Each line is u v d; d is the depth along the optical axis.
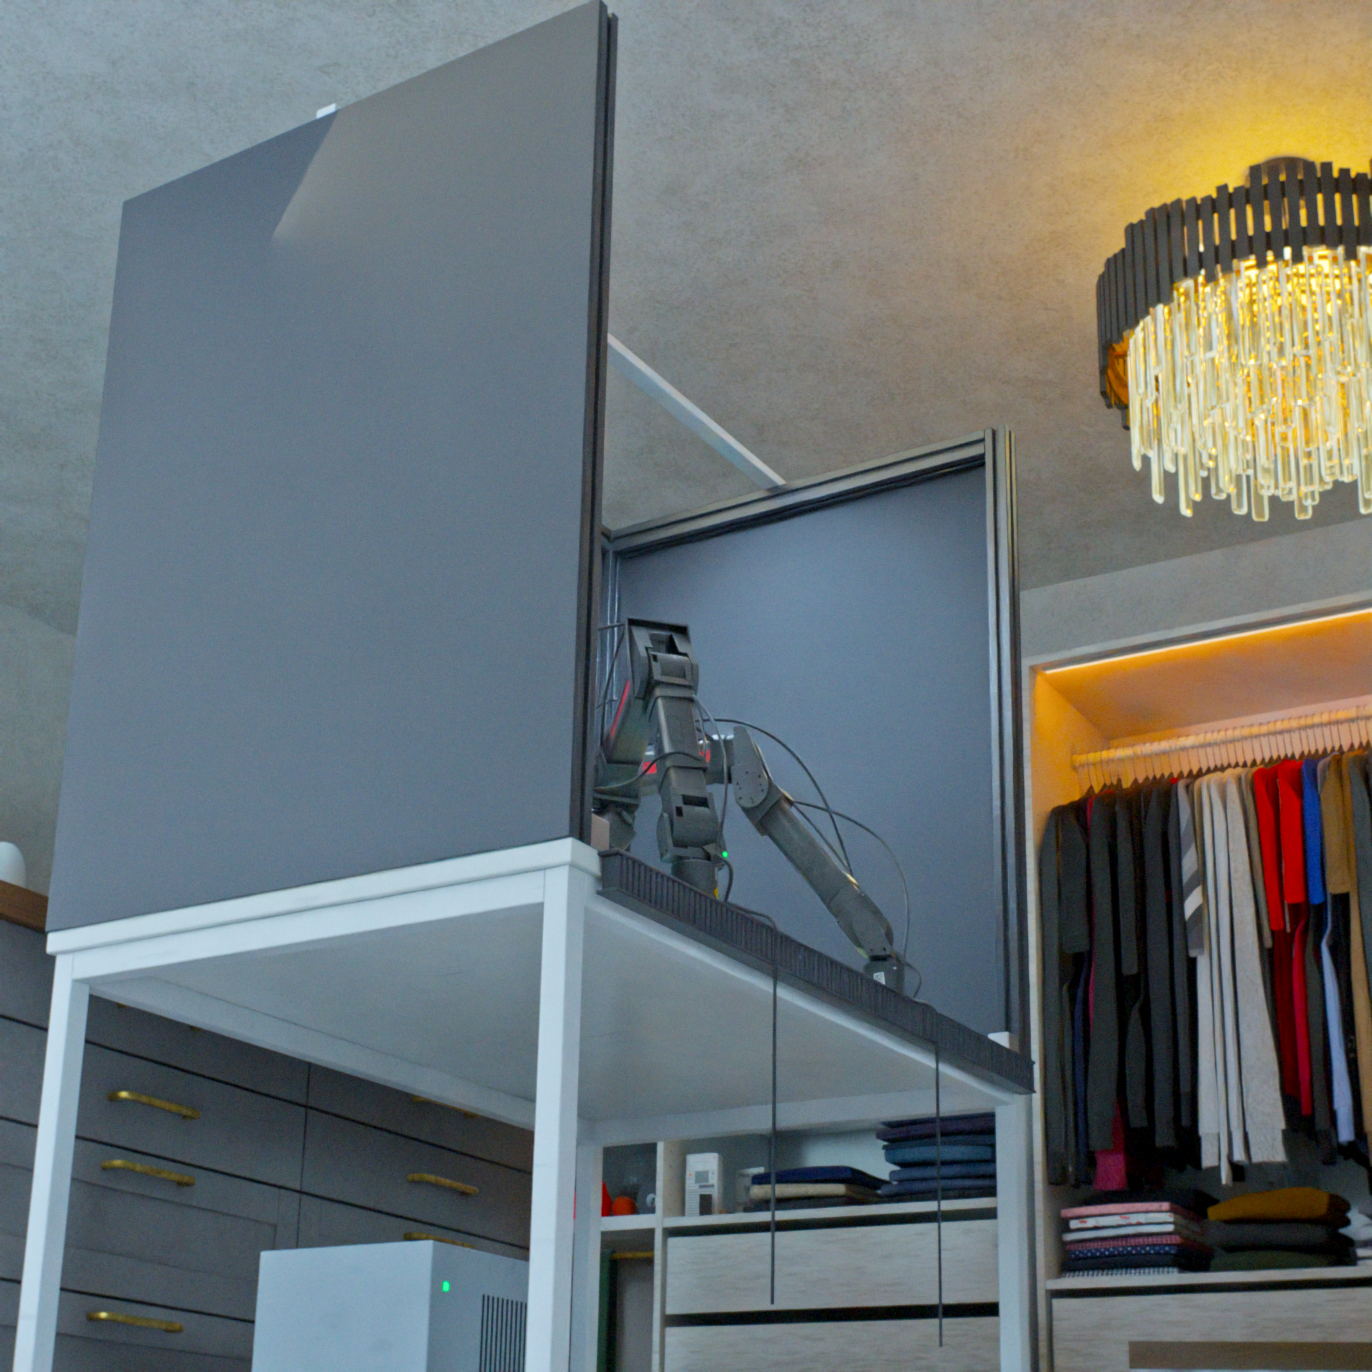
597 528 2.641
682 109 4.143
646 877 2.571
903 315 4.787
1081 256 4.553
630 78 4.063
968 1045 3.264
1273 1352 3.270
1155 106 4.087
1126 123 4.137
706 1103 3.738
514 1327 2.757
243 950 2.765
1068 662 5.336
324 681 2.783
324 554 2.843
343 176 3.014
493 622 2.647
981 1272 5.035
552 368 2.700
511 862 2.544
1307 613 5.026
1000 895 3.588
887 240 4.523
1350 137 4.154
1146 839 5.090
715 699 4.062
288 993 3.120
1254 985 4.851
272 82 4.110
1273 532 5.697
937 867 3.712
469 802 2.595
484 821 2.575
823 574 3.997
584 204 2.741
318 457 2.897
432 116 2.943
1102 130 4.160
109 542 3.095
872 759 3.838
